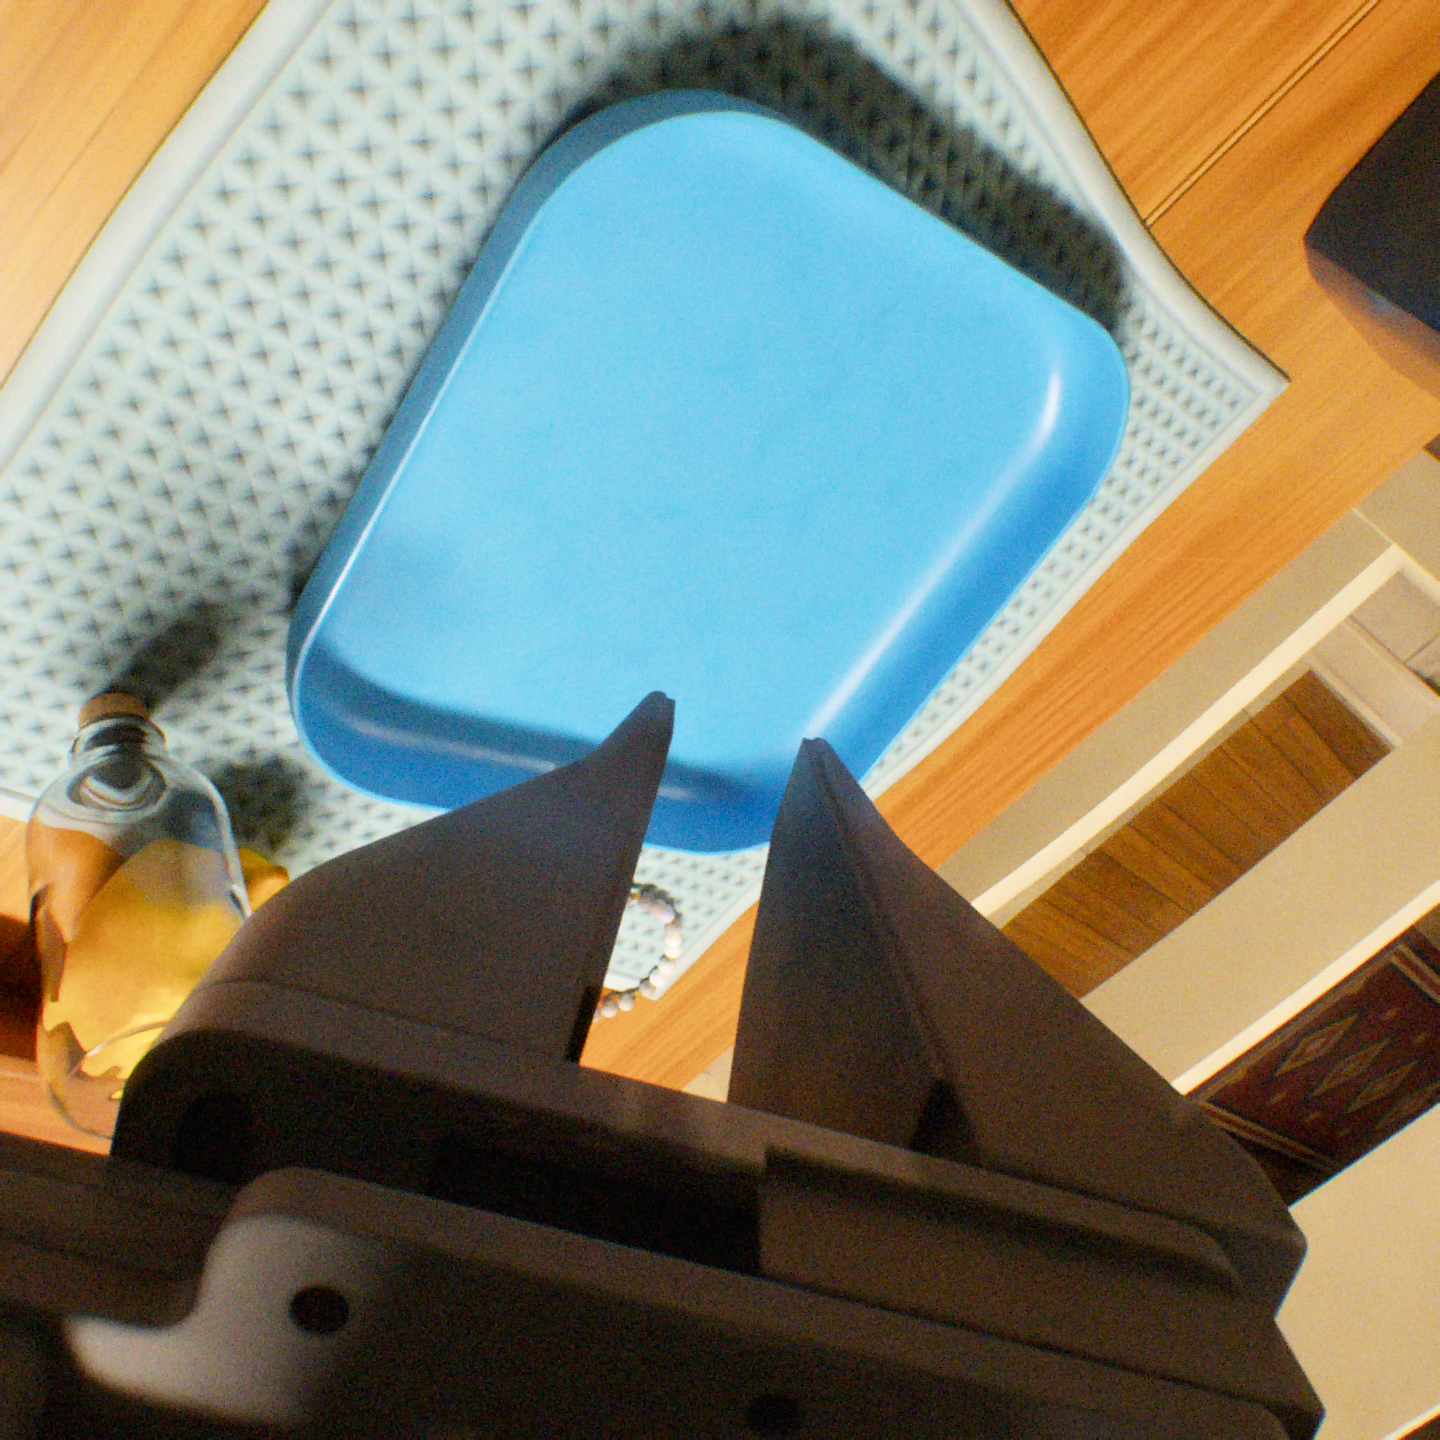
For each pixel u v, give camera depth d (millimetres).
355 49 242
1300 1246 80
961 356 339
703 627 367
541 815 105
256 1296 58
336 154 252
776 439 334
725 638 373
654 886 438
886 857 120
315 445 290
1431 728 534
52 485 273
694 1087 2069
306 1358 59
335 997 72
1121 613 439
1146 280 348
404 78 248
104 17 226
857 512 361
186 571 298
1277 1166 3479
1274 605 578
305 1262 57
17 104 229
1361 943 527
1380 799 538
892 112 290
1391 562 562
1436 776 527
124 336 259
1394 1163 508
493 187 268
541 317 288
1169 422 386
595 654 358
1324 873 543
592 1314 59
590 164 245
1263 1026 546
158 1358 59
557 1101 70
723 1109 74
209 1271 57
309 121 247
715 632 370
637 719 136
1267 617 579
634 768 122
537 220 248
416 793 338
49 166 237
